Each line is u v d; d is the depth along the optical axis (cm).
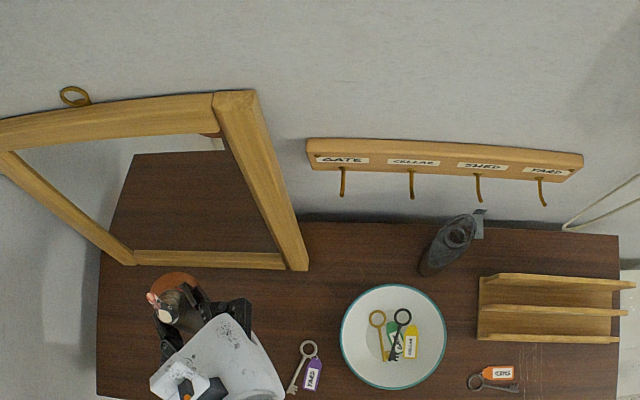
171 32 29.5
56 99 37.6
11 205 62.1
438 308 78.6
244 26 29.5
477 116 43.7
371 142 50.4
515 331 80.0
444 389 80.2
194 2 26.2
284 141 52.2
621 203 69.7
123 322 81.6
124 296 82.1
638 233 91.4
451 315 81.5
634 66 30.5
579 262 82.3
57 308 77.2
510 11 26.6
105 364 80.8
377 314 81.0
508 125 45.1
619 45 28.1
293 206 83.1
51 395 73.6
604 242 82.7
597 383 80.0
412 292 79.2
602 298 80.4
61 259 78.5
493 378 79.9
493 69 34.5
